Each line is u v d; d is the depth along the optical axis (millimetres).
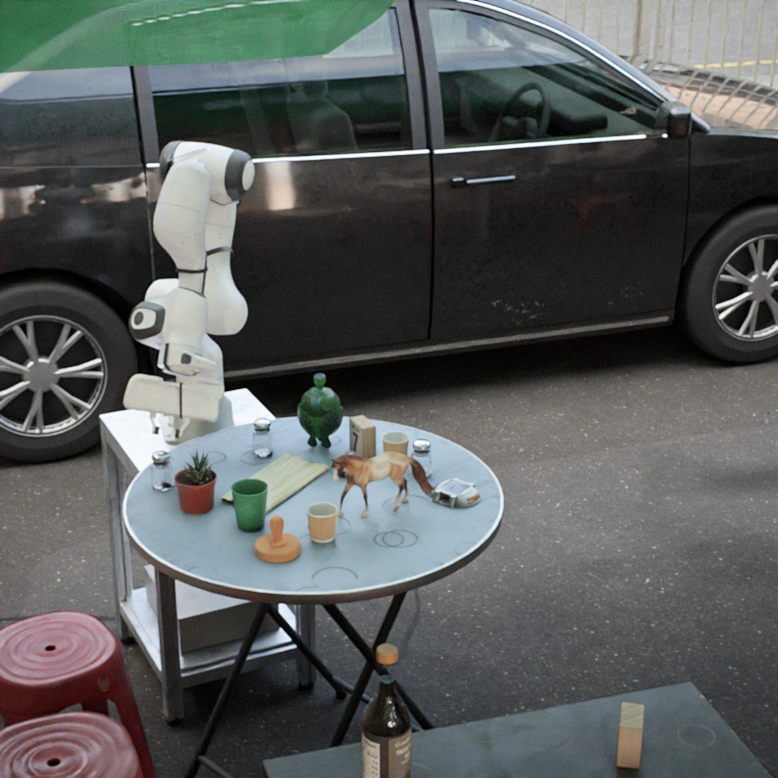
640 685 3813
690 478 4875
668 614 4122
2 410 4892
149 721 3667
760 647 3975
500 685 3811
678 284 5589
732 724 3665
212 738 3606
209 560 2923
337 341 5129
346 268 5009
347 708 3189
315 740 3600
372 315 5123
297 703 3737
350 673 3857
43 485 4814
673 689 2534
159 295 3476
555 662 3907
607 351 5880
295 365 5127
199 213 3273
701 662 3909
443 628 4053
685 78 6210
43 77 4593
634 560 4391
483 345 5351
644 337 6018
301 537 3008
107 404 4933
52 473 4893
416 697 3762
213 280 3430
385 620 3191
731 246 5502
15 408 4904
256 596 2825
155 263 4777
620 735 2318
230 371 5058
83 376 4872
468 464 3312
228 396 3842
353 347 5165
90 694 3092
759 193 5449
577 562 4379
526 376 5647
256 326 4990
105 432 3713
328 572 2883
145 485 3214
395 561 2923
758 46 8435
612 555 4415
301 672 3755
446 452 3367
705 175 5347
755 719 3683
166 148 3380
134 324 3239
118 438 3611
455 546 2978
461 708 3720
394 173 4961
